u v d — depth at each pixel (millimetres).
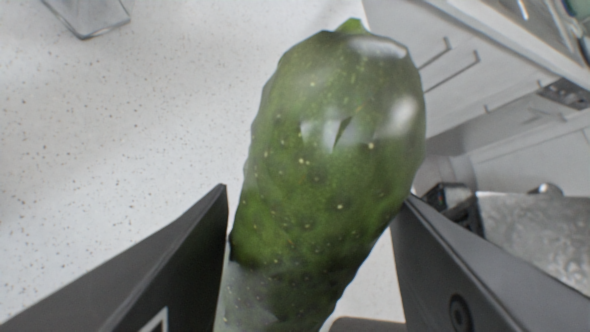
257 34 329
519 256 957
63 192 194
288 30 358
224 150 264
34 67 207
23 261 174
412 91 68
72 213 193
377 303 299
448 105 1244
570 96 1329
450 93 1142
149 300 58
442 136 1611
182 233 74
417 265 80
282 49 342
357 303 287
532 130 1771
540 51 966
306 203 73
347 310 278
